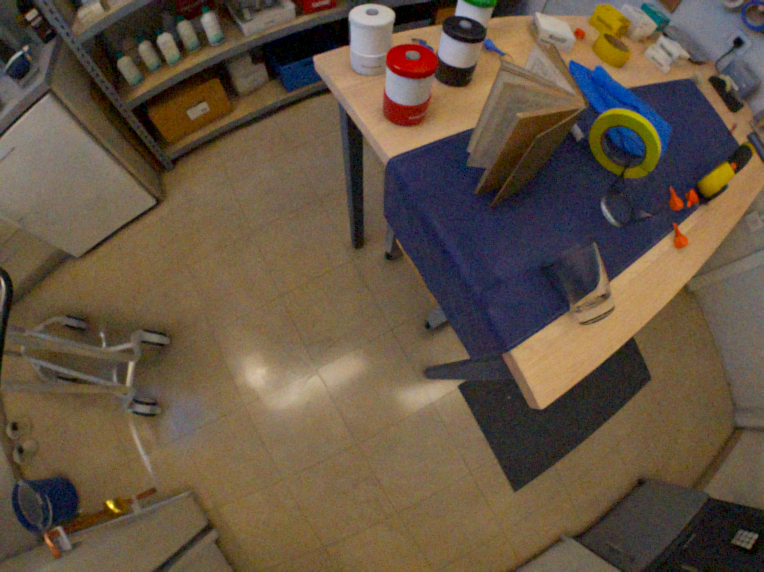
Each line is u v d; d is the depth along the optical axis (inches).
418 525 45.34
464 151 18.51
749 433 42.89
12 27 19.86
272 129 59.81
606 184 18.56
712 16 21.58
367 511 45.71
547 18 20.80
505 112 13.55
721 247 43.24
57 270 52.45
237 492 45.58
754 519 18.87
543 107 12.84
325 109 61.15
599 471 47.27
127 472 44.99
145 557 27.12
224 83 58.21
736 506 23.09
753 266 36.67
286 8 43.31
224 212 55.59
